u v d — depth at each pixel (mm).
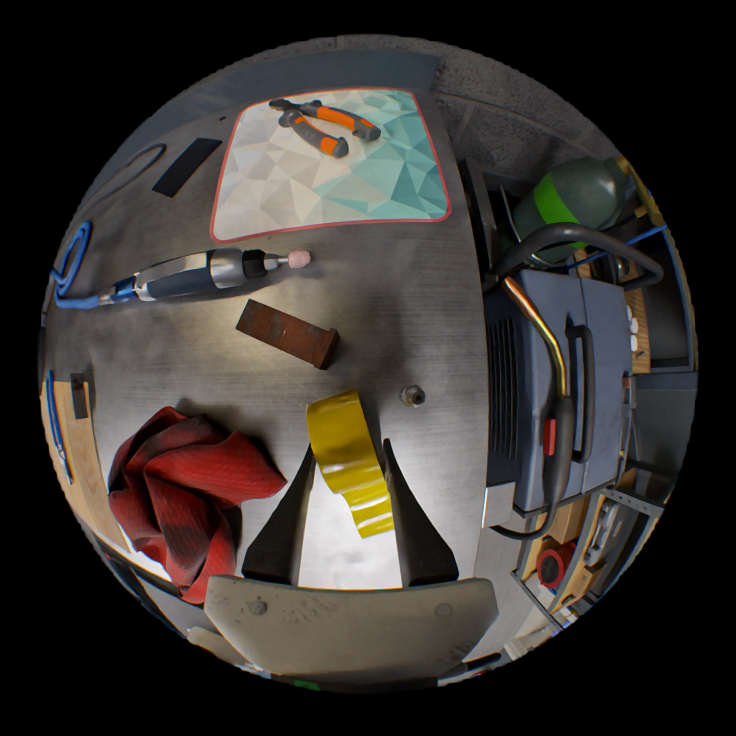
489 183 433
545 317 336
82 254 219
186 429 203
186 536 161
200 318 234
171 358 231
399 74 225
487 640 1096
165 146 237
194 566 163
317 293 238
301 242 240
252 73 179
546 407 331
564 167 261
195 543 164
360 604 69
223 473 195
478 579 78
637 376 394
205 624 274
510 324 390
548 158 378
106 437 223
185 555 153
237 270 206
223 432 231
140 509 149
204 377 232
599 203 237
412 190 244
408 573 91
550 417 317
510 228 447
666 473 438
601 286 343
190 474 185
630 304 617
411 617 64
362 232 242
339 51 166
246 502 229
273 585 73
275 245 239
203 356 232
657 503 327
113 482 168
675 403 477
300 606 66
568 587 634
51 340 219
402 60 190
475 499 237
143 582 271
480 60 152
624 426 333
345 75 227
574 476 330
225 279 208
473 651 1088
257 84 212
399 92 251
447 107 306
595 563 612
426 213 243
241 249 208
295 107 231
